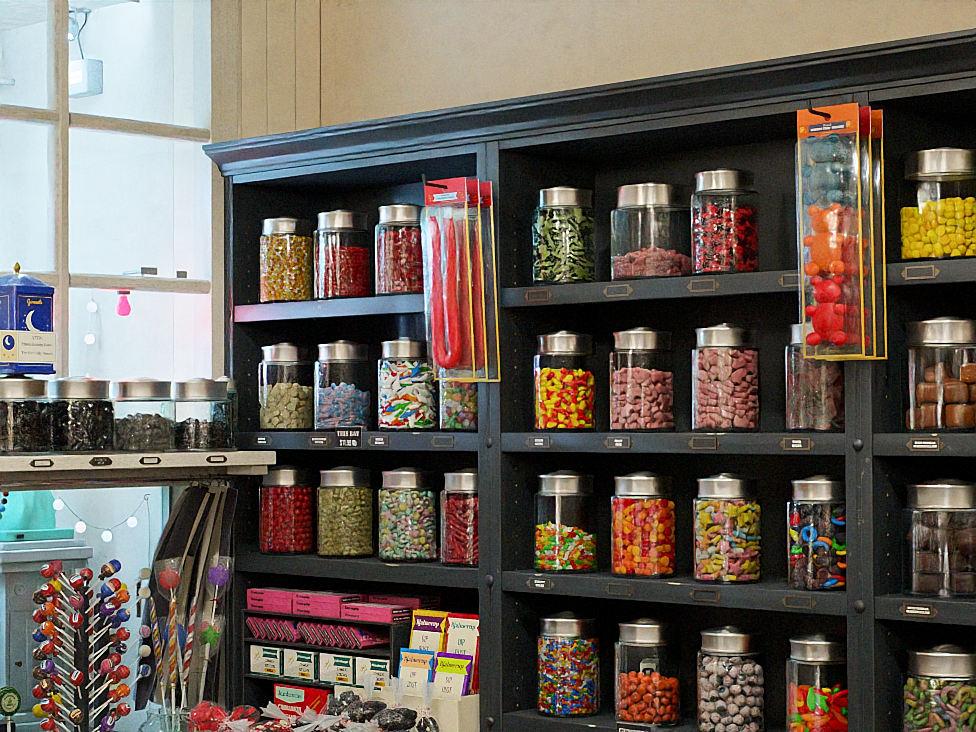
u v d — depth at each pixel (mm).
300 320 5163
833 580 3844
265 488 4950
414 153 4579
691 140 4271
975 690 3677
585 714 4350
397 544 4640
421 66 5027
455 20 4948
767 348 4290
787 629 4245
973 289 3957
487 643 4401
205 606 4994
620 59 4588
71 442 4535
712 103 3987
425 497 4653
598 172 4618
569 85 4692
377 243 5115
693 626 4414
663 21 4505
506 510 4394
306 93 5246
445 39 4971
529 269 4462
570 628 4303
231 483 5002
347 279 4794
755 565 4040
